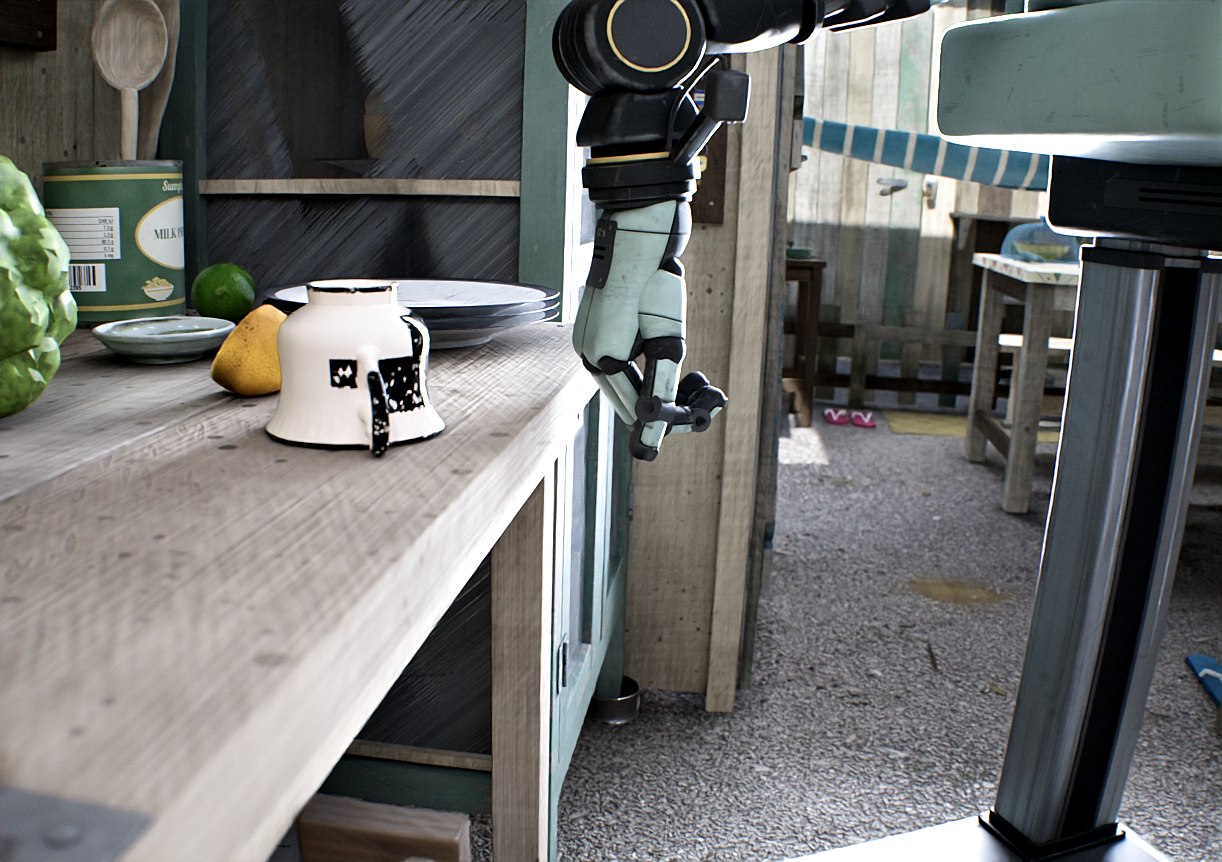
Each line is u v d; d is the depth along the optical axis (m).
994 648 2.213
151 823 0.191
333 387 0.475
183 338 0.660
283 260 1.065
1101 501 0.971
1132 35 0.558
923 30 5.425
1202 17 0.509
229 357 0.560
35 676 0.246
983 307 3.677
